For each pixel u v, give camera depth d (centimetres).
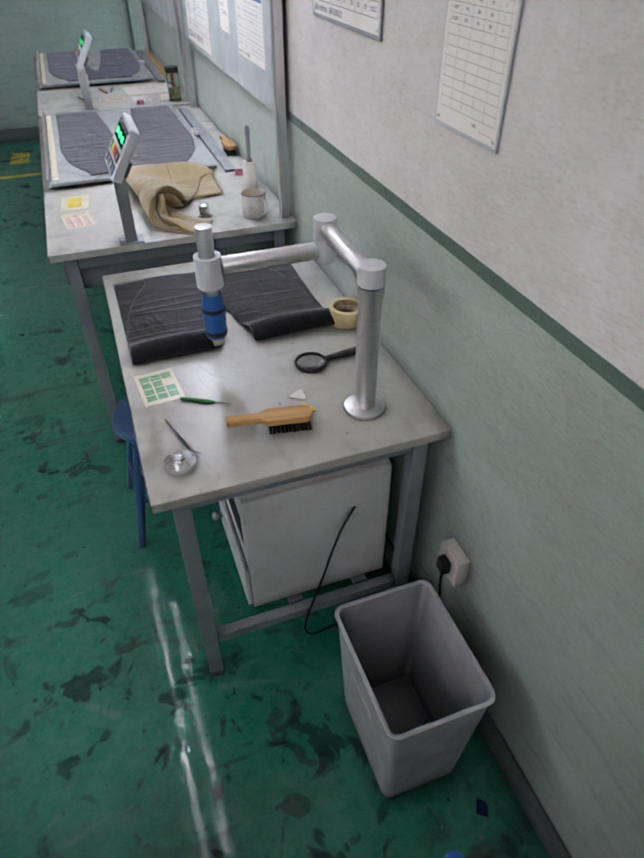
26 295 357.2
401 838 149.9
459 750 149.8
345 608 151.0
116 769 162.0
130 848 148.4
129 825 152.1
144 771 161.6
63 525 225.4
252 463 137.0
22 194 480.6
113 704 175.1
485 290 119.4
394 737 127.1
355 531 171.8
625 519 97.0
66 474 245.4
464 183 118.0
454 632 146.1
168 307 187.7
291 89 197.6
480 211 115.1
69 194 243.7
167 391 157.1
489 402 127.3
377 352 140.2
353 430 145.5
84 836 150.3
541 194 98.4
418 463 153.7
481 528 143.0
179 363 166.7
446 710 159.0
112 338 321.9
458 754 151.8
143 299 191.8
